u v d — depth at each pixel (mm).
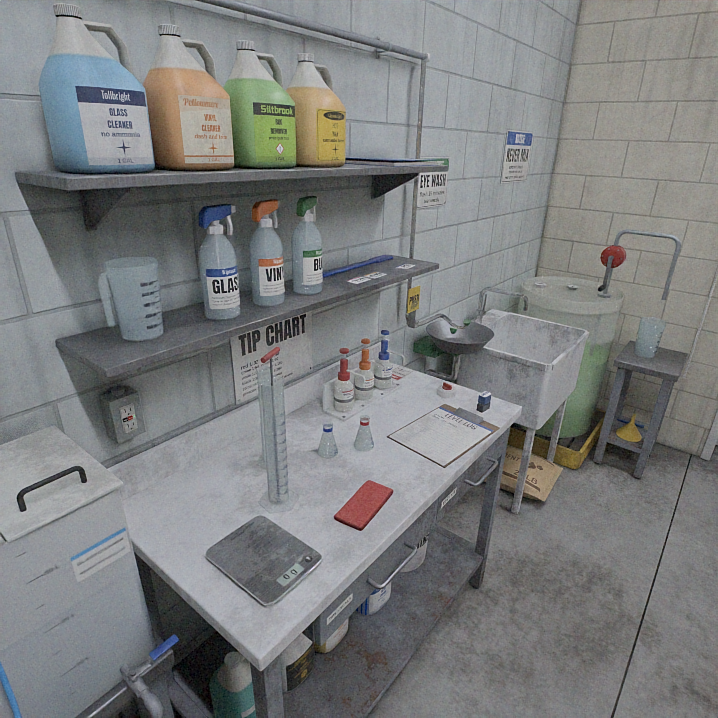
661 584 2148
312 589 1019
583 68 2822
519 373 2262
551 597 2076
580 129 2930
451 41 1869
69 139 825
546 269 3318
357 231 1739
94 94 804
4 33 833
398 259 1849
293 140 1161
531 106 2593
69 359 1075
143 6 994
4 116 866
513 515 2541
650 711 1649
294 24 1240
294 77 1219
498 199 2583
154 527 1169
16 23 842
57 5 785
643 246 2912
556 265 3268
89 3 919
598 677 1758
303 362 1696
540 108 2692
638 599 2073
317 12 1341
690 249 2767
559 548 2336
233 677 1314
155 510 1223
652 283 2942
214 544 1102
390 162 1482
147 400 1258
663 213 2796
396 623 1726
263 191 1367
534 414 2278
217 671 1367
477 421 1646
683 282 2839
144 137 891
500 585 2130
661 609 2028
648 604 2051
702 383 2935
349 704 1467
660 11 2523
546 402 2267
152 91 941
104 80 811
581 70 2831
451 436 1564
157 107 947
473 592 2093
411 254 1977
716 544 2376
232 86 1077
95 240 1050
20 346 991
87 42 809
